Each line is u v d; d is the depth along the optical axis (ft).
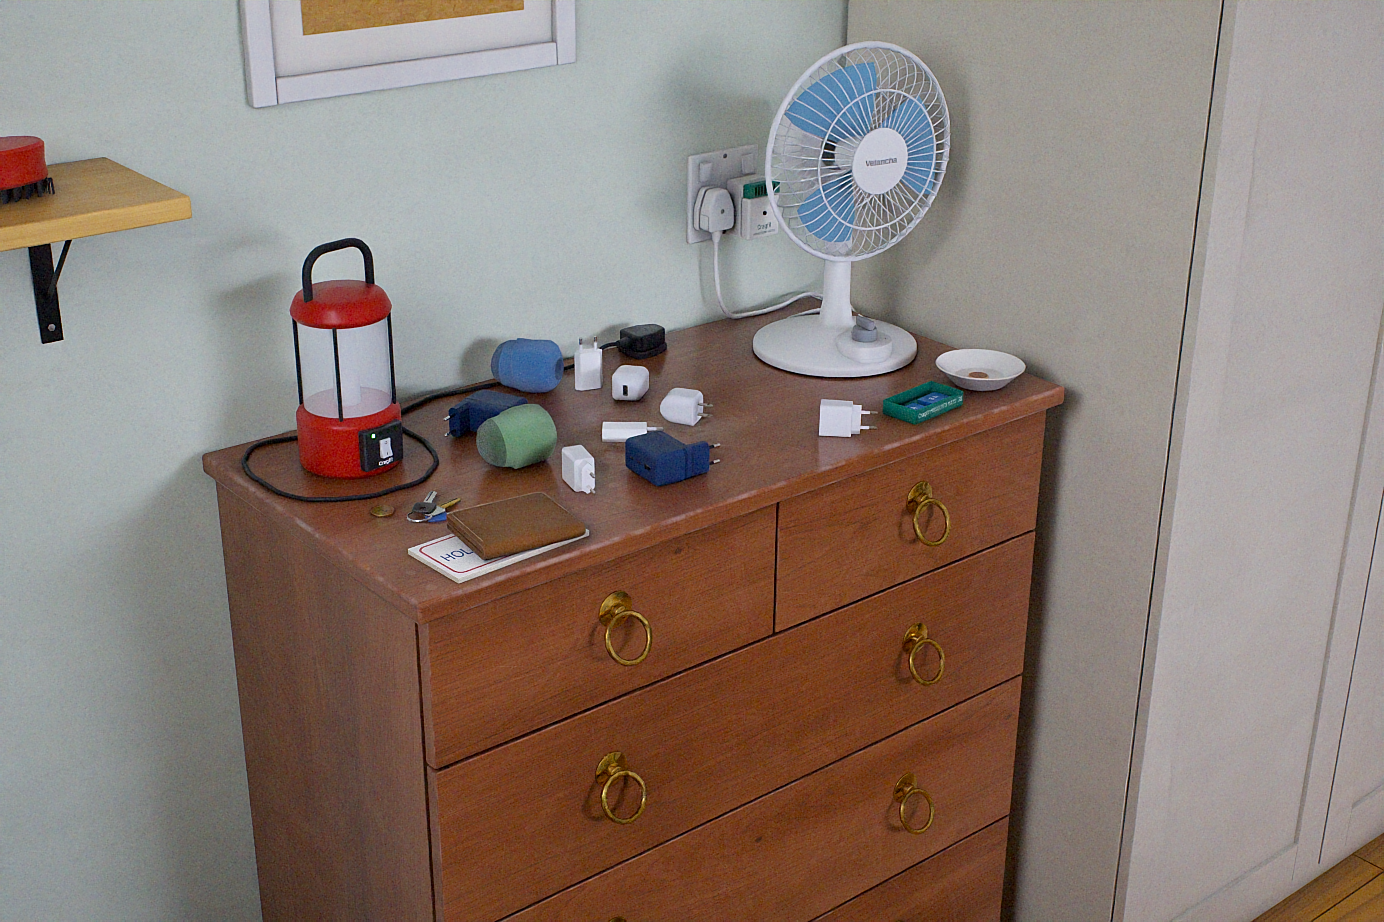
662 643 6.236
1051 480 7.614
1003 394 7.110
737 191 7.688
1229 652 7.848
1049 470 7.608
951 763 7.594
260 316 6.531
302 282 6.069
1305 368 7.507
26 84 5.736
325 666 6.210
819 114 6.836
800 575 6.592
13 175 5.385
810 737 6.927
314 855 6.727
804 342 7.396
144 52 5.950
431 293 6.977
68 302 6.051
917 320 8.004
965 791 7.728
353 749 6.199
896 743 7.298
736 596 6.404
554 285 7.350
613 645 6.085
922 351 7.568
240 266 6.418
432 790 5.803
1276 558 7.855
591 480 6.179
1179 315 6.887
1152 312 6.983
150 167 6.088
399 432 6.309
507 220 7.099
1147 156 6.820
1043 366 7.490
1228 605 7.714
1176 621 7.426
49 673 6.436
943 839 7.735
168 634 6.700
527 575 5.678
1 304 5.907
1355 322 7.654
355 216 6.654
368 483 6.266
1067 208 7.184
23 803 6.532
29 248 5.896
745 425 6.789
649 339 7.446
